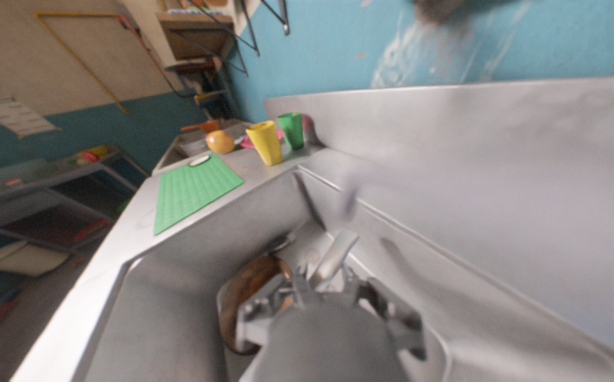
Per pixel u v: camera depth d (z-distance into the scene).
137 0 0.673
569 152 0.123
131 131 1.409
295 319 0.058
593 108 0.105
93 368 0.129
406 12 0.171
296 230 0.503
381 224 0.221
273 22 0.356
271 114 0.632
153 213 0.307
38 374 0.121
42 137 1.087
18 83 0.937
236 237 0.347
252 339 0.083
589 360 0.095
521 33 0.121
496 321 0.144
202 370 0.218
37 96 1.003
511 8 0.119
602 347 0.089
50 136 1.110
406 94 0.204
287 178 0.376
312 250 0.434
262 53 0.470
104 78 1.167
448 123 0.183
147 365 0.165
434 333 0.255
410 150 0.243
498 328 0.146
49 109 1.058
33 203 0.953
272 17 0.349
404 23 0.178
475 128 0.165
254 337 0.083
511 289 0.118
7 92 0.925
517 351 0.138
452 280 0.164
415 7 0.162
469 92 0.154
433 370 0.222
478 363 0.182
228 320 0.302
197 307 0.289
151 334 0.188
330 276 0.158
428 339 0.250
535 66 0.124
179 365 0.195
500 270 0.130
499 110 0.144
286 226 0.467
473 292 0.149
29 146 1.065
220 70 0.983
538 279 0.119
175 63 0.858
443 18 0.151
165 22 0.407
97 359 0.134
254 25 0.422
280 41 0.374
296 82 0.415
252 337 0.084
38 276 1.176
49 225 1.147
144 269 0.227
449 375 0.214
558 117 0.119
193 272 0.305
